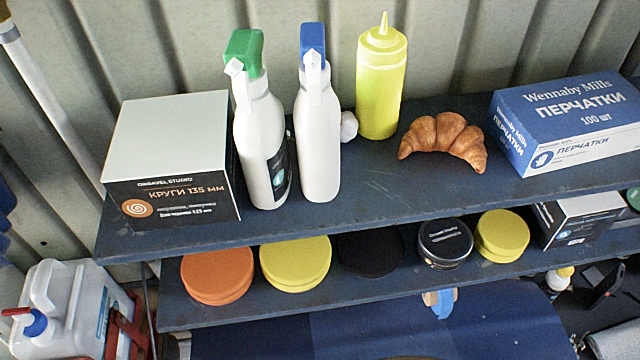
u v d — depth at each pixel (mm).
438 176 622
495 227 805
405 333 918
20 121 645
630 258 1184
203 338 936
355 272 778
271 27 599
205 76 643
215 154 509
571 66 755
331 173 552
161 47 603
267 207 583
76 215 838
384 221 582
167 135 533
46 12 525
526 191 599
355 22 613
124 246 558
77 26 560
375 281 789
